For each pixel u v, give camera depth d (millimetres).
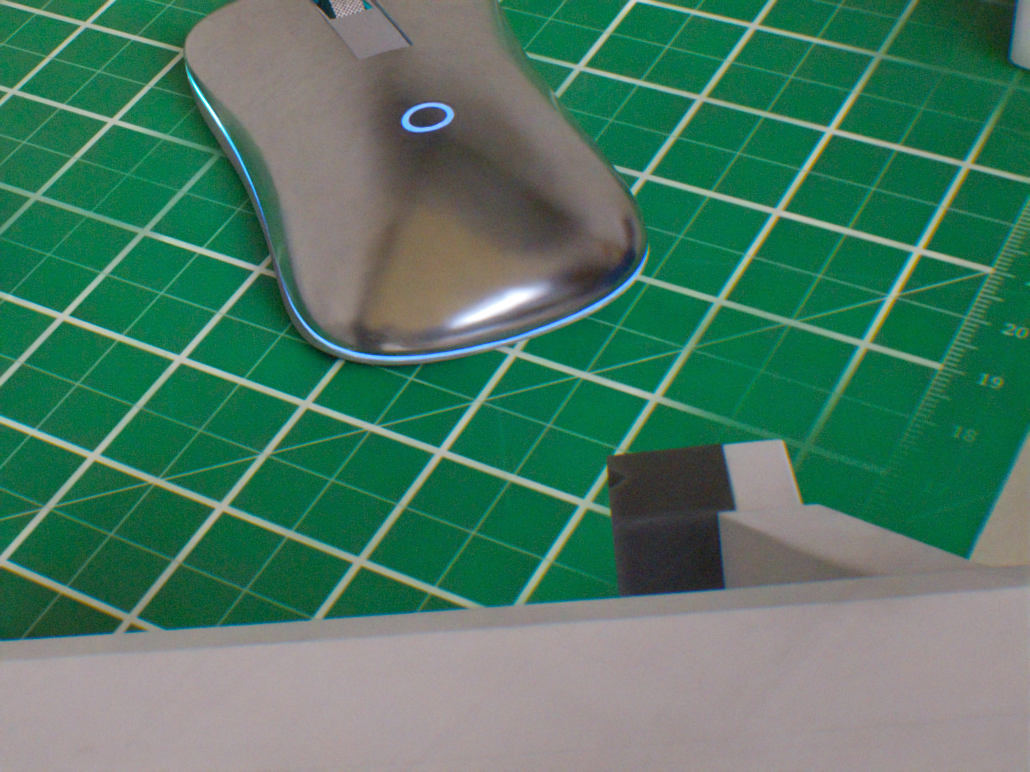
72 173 416
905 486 325
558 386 352
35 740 123
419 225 357
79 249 398
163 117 426
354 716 121
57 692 129
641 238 362
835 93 402
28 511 347
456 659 126
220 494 344
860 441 333
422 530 332
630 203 366
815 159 388
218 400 361
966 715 111
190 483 347
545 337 362
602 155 374
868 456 330
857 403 340
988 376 340
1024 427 330
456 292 352
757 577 159
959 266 361
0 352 379
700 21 426
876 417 337
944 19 415
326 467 346
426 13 402
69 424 362
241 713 123
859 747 109
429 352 352
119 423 360
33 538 343
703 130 399
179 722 123
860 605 124
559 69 420
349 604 323
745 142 395
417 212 358
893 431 334
